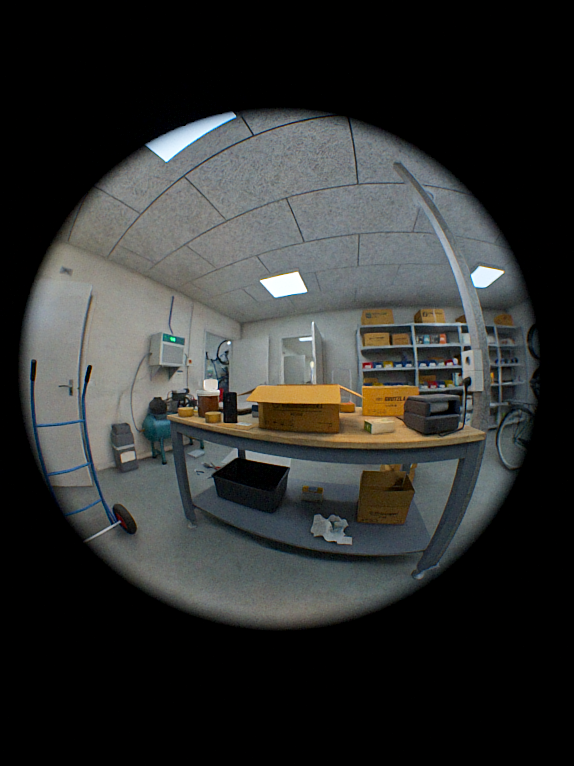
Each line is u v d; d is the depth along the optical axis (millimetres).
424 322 2345
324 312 3509
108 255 1230
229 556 658
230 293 2720
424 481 1192
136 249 1311
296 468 1903
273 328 3928
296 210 1152
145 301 1903
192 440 2526
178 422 892
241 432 709
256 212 1170
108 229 879
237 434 716
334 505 934
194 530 830
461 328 2167
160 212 957
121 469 1280
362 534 632
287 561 645
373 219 1133
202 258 1748
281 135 468
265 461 2081
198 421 838
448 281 1754
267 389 727
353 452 551
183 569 484
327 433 660
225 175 761
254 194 973
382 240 1382
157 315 2113
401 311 2903
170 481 1397
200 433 819
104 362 1413
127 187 570
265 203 1074
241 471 1333
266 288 2495
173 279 2086
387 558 531
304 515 863
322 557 655
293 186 902
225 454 2272
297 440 617
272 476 1238
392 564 474
